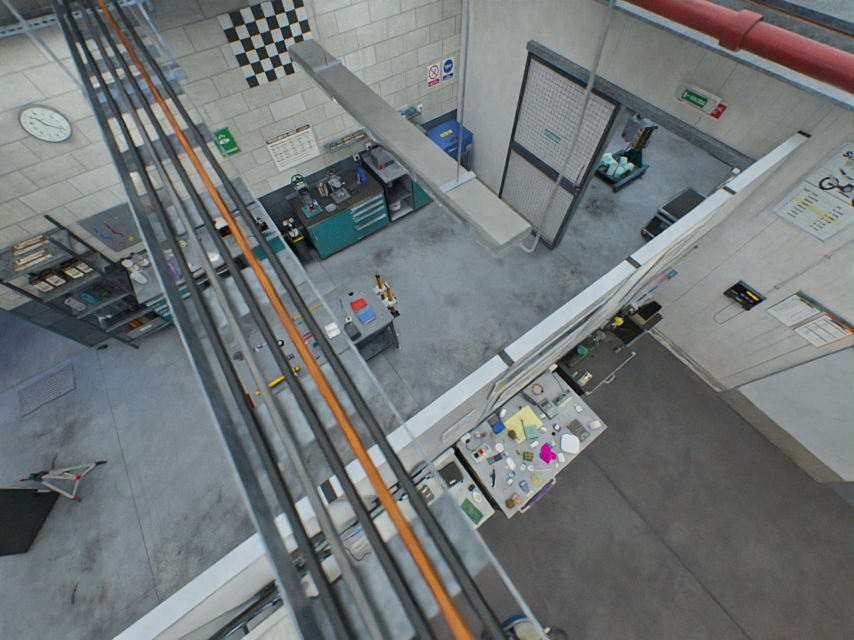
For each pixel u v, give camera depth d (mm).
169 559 3333
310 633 350
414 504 410
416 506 408
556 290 4797
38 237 3241
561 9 3248
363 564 399
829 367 2926
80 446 3859
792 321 3006
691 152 6218
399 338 4465
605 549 3325
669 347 4300
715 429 3857
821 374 3005
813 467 3523
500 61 4149
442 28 4226
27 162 2887
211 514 3515
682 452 3744
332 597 372
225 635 1847
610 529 3405
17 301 3582
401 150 1239
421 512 405
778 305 3030
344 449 3806
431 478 2992
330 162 4632
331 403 475
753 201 2806
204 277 4017
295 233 4553
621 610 3100
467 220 1086
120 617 3124
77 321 4115
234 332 527
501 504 2750
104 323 4047
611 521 3438
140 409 4055
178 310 537
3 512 3155
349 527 2675
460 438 2862
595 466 3687
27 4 2338
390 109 1366
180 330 500
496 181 5448
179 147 786
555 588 3184
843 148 2247
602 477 3634
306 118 4019
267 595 1967
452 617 362
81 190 3240
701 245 3339
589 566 3261
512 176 5071
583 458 3727
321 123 4169
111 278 3601
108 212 3481
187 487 3640
